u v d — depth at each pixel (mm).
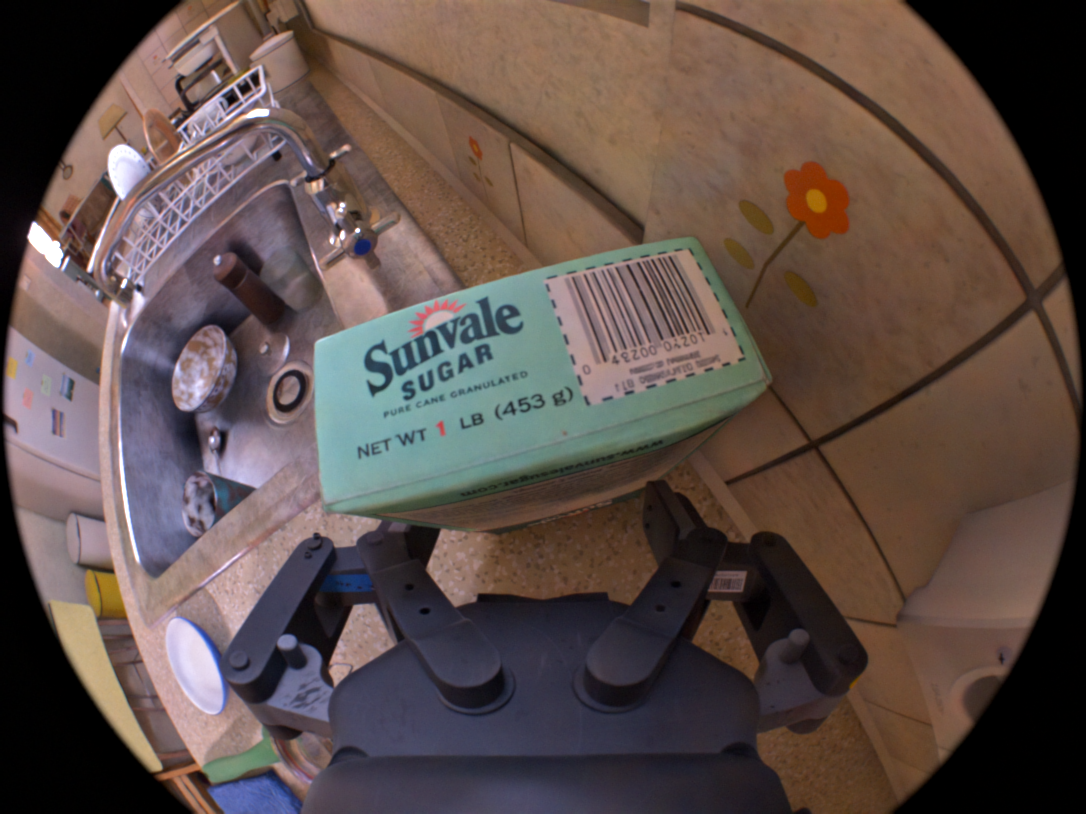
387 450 69
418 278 295
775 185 80
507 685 60
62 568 619
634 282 76
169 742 632
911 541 90
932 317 57
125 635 839
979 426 52
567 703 56
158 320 387
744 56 58
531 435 68
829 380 103
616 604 83
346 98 451
